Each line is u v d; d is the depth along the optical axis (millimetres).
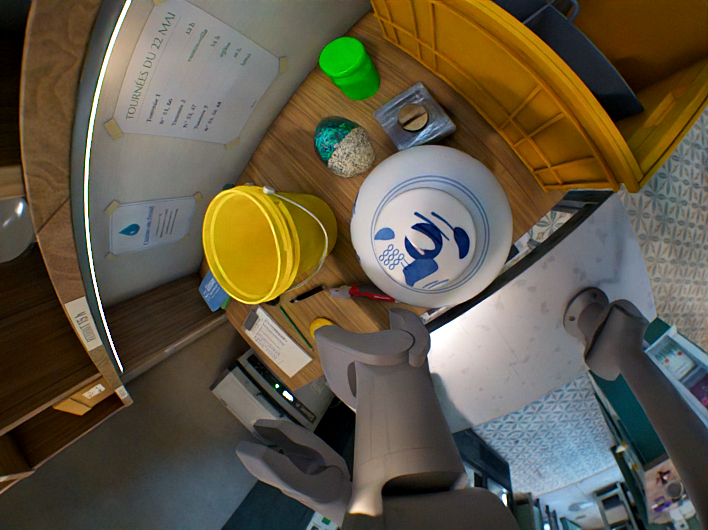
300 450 210
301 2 214
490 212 179
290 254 278
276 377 1044
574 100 107
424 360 165
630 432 406
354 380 196
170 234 434
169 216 394
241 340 1582
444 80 288
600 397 880
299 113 407
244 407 967
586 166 155
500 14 101
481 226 180
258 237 426
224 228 342
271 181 471
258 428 210
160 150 267
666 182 560
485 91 226
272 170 464
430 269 169
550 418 1206
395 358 162
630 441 384
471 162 190
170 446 729
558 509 1373
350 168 376
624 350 155
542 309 317
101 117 145
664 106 81
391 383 139
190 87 225
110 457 451
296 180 450
